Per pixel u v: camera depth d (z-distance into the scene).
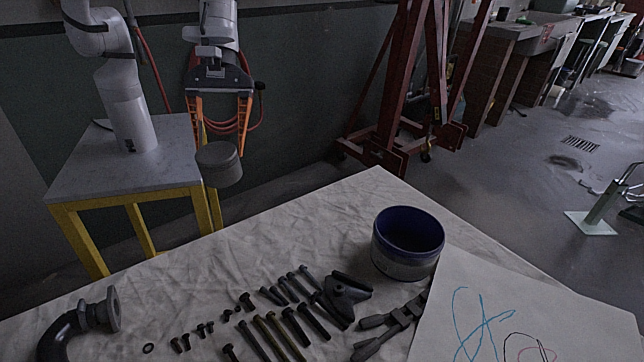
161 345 0.474
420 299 0.540
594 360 0.477
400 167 1.857
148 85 1.375
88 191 0.695
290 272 0.573
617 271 1.615
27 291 1.405
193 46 1.412
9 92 1.107
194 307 0.526
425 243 0.642
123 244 1.643
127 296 0.537
